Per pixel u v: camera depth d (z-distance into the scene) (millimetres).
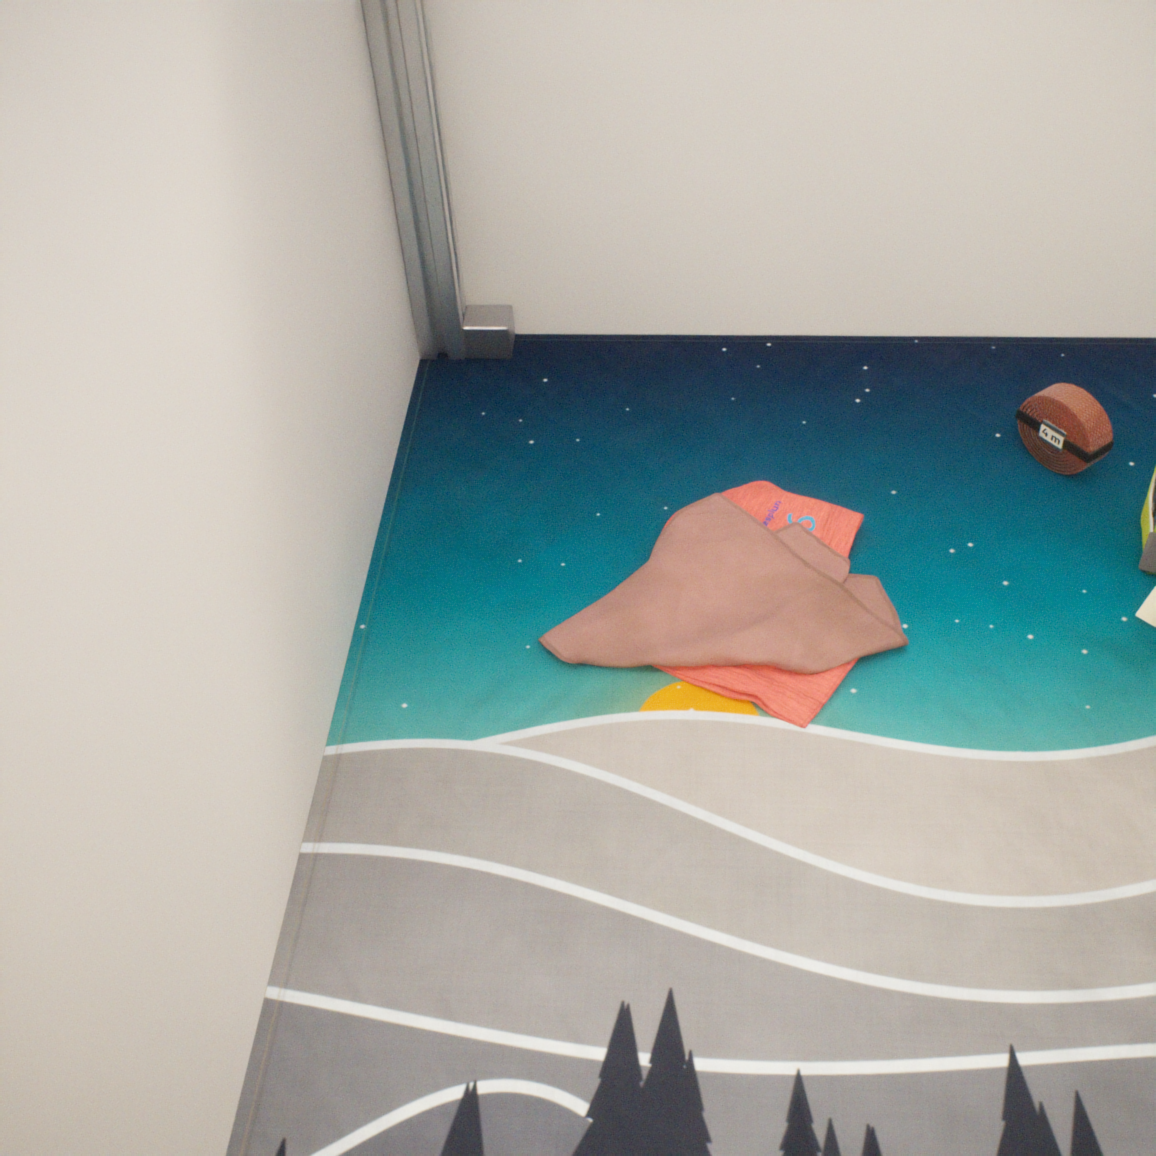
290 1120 856
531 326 1356
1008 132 1183
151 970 724
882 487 1201
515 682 1076
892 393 1282
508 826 990
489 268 1313
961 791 993
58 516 611
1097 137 1180
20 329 574
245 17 836
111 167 656
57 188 603
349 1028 894
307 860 978
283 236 917
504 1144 841
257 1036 893
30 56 578
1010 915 927
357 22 1091
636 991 902
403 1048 884
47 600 602
